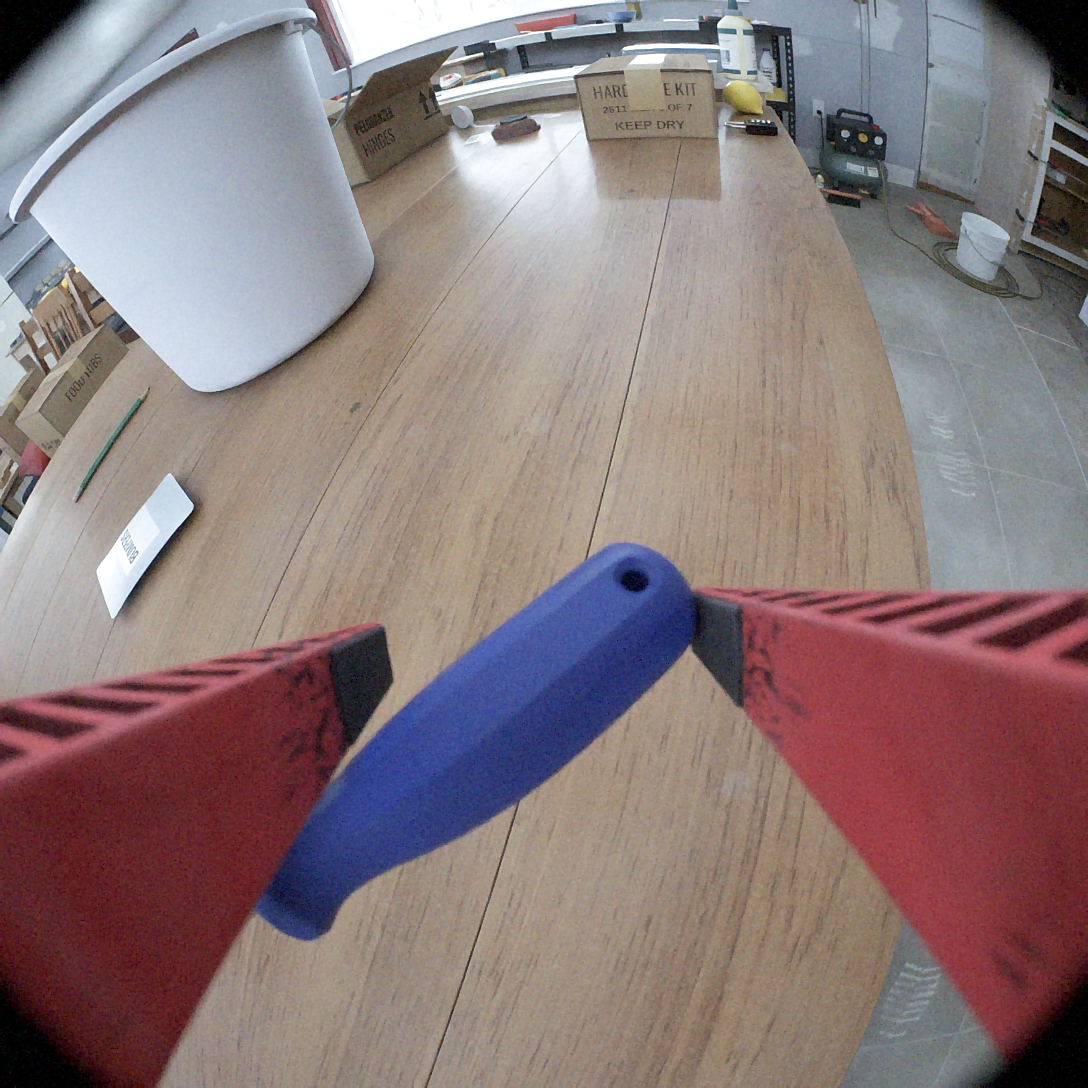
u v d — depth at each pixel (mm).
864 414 227
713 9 1409
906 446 212
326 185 302
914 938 523
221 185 227
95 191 171
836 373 245
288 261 306
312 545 258
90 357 906
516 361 299
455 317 342
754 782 158
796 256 313
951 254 1461
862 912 119
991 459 968
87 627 276
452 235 431
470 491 253
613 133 535
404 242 451
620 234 367
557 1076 108
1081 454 881
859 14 1047
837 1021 96
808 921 124
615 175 451
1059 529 815
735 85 532
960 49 915
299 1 1526
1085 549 761
